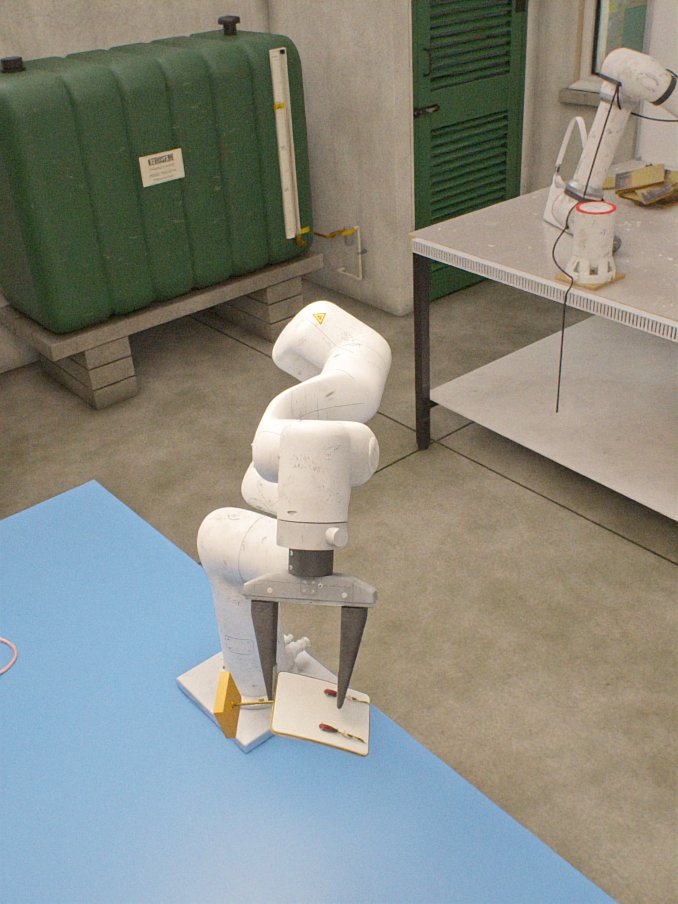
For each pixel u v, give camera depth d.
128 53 4.024
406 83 4.354
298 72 4.196
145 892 1.175
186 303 4.289
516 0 4.616
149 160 3.874
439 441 3.813
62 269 3.803
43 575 1.738
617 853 2.184
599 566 3.078
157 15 4.437
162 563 1.749
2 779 1.339
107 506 1.922
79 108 3.627
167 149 3.909
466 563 3.131
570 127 3.128
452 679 2.684
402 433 3.884
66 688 1.486
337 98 4.643
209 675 1.468
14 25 4.042
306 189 4.463
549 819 2.272
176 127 3.923
